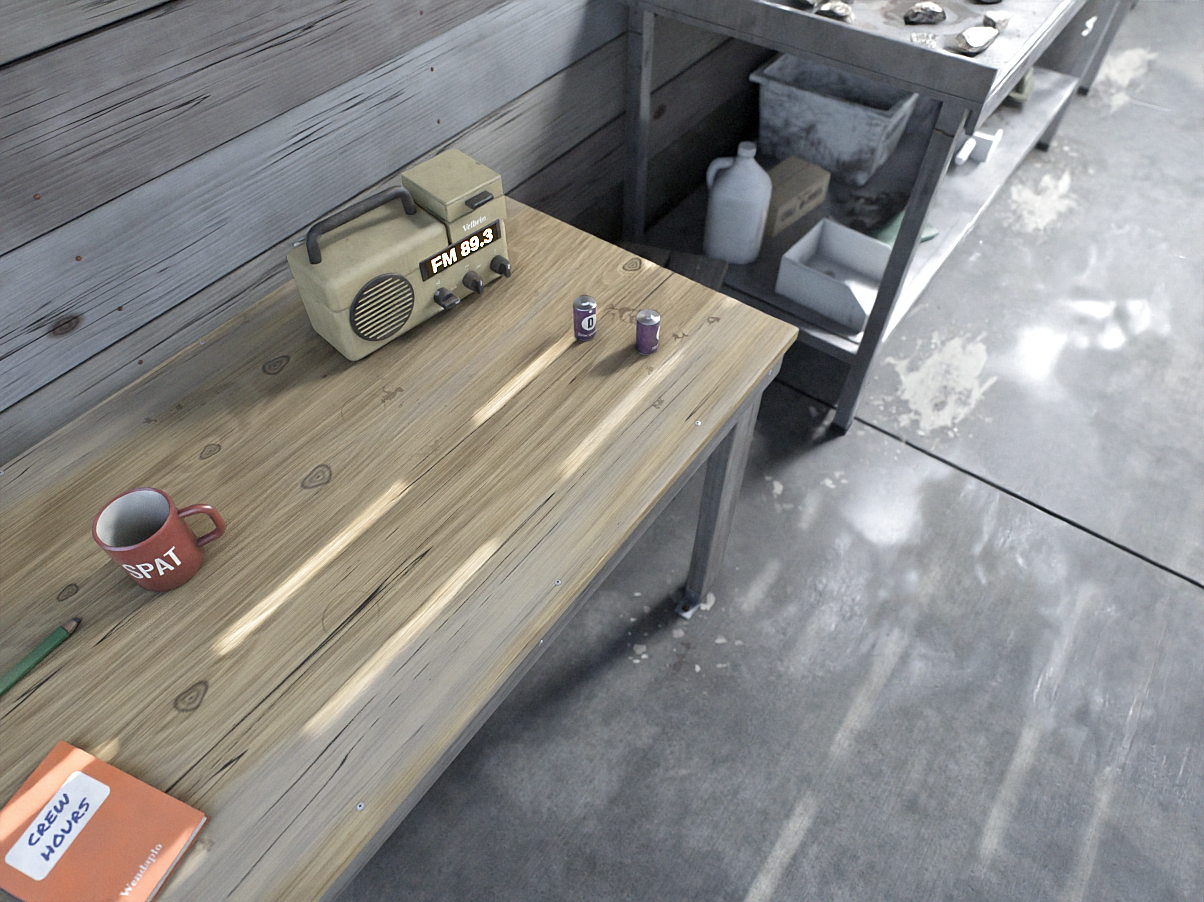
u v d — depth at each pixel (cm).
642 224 203.1
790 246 209.5
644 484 98.7
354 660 84.0
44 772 75.4
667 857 140.6
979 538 183.1
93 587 89.5
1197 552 180.7
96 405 112.9
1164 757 151.6
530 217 134.8
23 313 99.0
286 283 123.7
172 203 108.1
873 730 154.9
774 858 140.5
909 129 243.0
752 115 248.2
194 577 90.4
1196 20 360.3
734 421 116.2
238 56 106.0
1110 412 208.0
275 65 110.9
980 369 217.9
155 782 76.1
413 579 90.2
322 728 79.4
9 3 83.4
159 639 85.5
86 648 84.8
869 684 160.9
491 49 143.3
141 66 96.8
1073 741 153.5
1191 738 153.9
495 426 104.8
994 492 191.5
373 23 120.6
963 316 232.1
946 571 177.6
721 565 171.6
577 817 144.8
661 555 180.3
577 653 165.2
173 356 113.3
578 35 161.3
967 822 144.3
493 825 144.0
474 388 109.3
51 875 69.8
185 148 106.0
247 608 87.9
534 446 102.7
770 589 174.7
